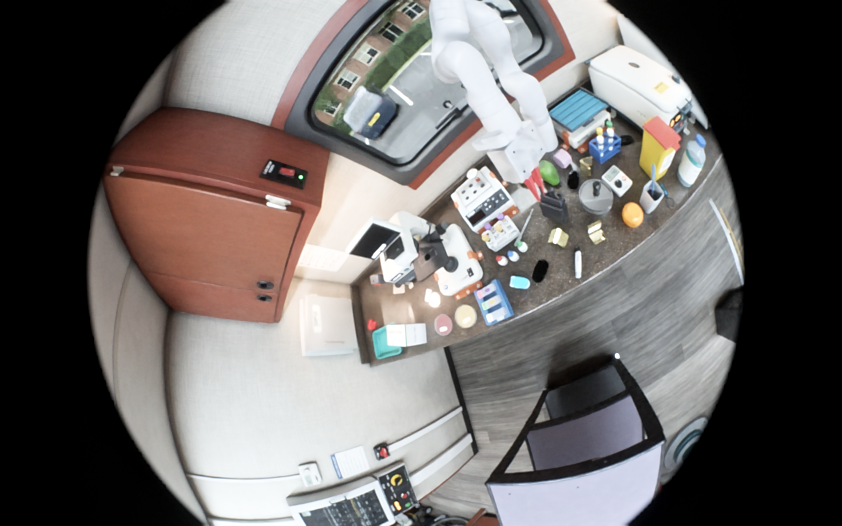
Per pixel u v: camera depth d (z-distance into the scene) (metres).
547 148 0.506
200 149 0.179
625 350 0.683
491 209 0.628
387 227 0.454
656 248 0.582
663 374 0.380
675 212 0.176
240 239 0.329
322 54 0.237
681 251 0.399
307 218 0.383
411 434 1.030
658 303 0.544
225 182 0.221
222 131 0.230
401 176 0.689
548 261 0.516
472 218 0.674
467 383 1.544
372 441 0.858
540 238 0.542
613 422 0.320
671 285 0.468
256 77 0.209
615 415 0.327
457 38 0.166
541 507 0.179
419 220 0.667
